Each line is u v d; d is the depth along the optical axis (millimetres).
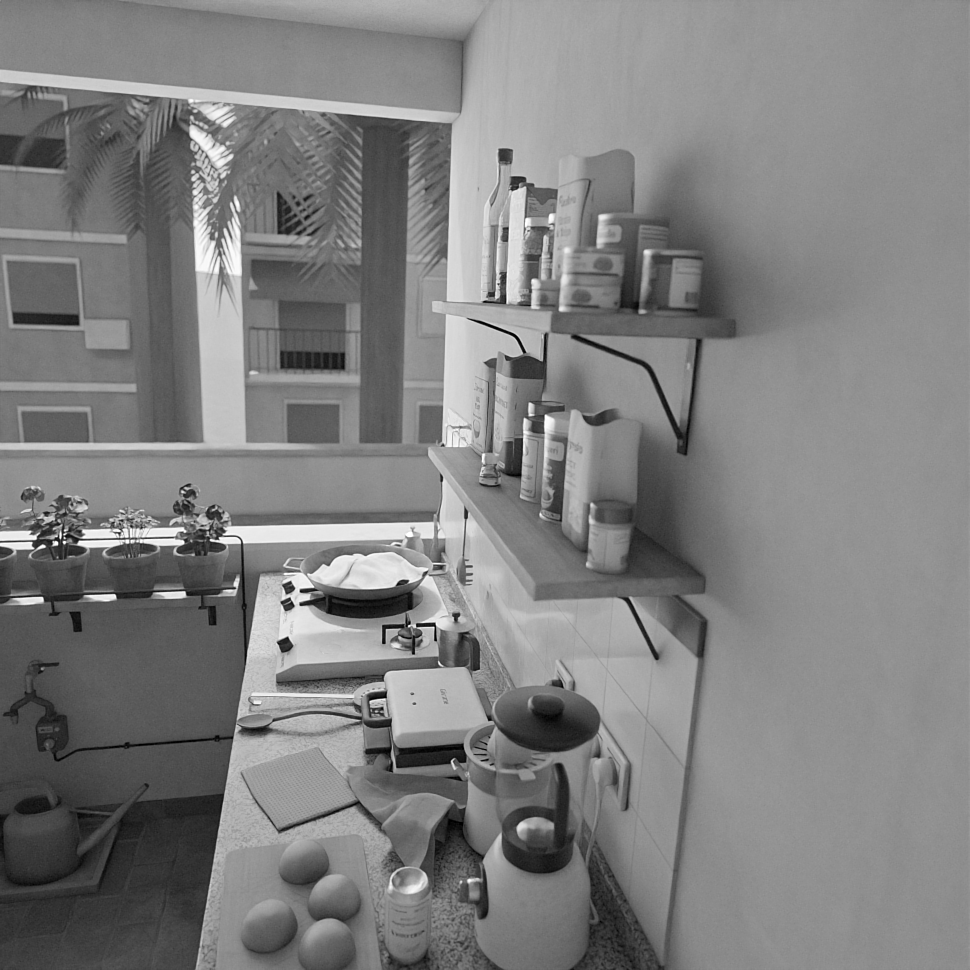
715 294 894
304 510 6382
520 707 1055
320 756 1541
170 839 2584
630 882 1132
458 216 2401
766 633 801
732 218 857
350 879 1170
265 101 2299
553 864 1053
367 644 1950
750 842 835
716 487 897
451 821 1376
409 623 1975
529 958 1047
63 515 2212
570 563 942
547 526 1091
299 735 1620
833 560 698
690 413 947
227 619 2566
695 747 952
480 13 2069
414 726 1471
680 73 972
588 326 811
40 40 2076
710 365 907
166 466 6063
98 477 5975
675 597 983
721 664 890
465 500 1247
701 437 930
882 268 634
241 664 2614
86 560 2299
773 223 782
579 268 821
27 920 2234
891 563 628
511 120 1772
